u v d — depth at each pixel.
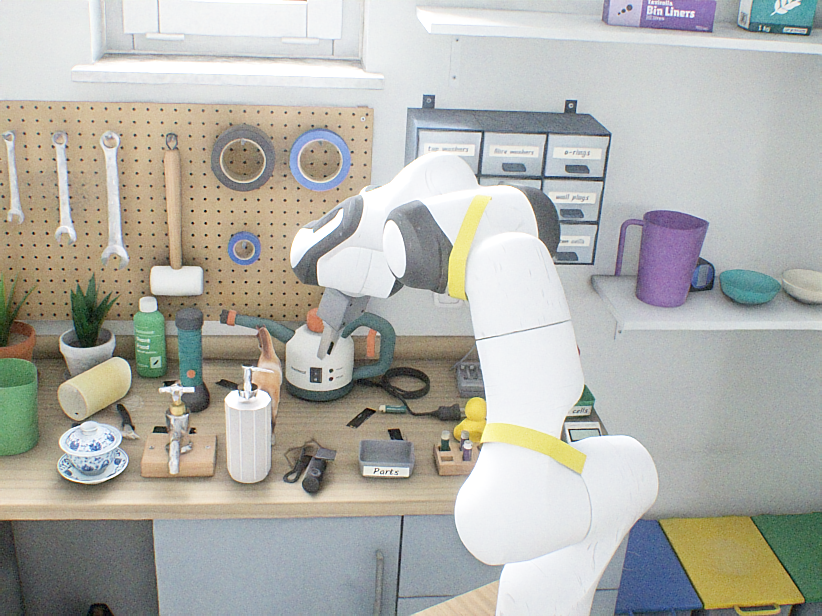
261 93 1.873
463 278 1.139
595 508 1.092
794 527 2.326
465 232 1.150
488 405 1.127
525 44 1.892
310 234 1.515
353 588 1.739
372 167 1.957
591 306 2.139
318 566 1.710
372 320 1.920
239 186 1.845
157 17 1.890
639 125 1.984
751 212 2.091
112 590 2.292
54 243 1.923
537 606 1.138
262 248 1.977
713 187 2.058
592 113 1.963
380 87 1.845
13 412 1.668
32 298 1.963
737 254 2.128
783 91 1.989
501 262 1.099
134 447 1.752
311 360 1.899
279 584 1.717
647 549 2.226
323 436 1.824
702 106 1.983
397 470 1.701
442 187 1.244
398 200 1.287
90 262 1.947
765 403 2.296
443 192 1.239
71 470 1.653
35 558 2.232
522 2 1.859
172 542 1.656
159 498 1.620
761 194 2.077
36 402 1.702
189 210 1.927
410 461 1.741
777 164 2.053
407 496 1.668
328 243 1.443
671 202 2.061
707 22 1.756
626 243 2.087
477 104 1.930
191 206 1.925
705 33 1.748
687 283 1.963
